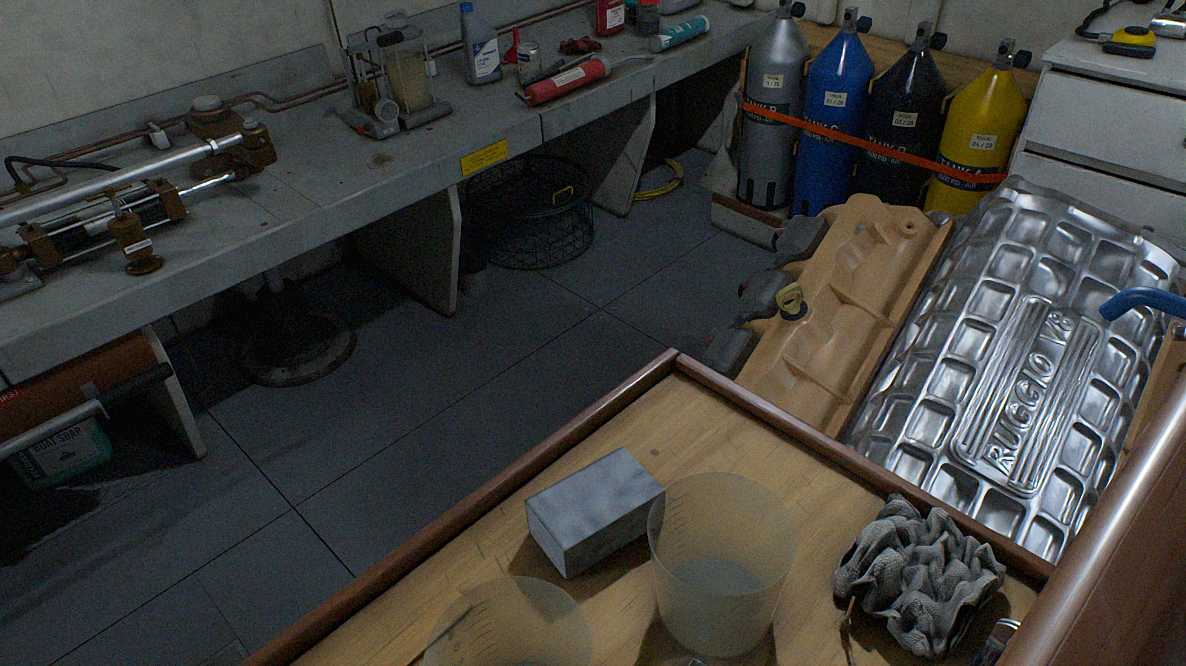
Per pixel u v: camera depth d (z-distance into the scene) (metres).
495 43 2.257
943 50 2.353
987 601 0.582
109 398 1.548
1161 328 1.133
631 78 2.274
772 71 2.354
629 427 0.756
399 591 0.627
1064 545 0.985
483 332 2.357
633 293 2.480
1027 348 1.073
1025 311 1.099
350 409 2.122
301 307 2.204
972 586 0.571
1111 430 1.050
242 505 1.882
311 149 2.008
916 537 0.623
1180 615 0.084
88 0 1.860
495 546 0.656
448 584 0.630
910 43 2.358
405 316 2.433
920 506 0.660
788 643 0.580
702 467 0.714
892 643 0.578
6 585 1.739
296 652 0.587
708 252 2.643
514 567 0.640
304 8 2.221
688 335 2.308
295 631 0.586
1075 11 2.069
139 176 1.584
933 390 1.084
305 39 2.260
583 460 0.726
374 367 2.252
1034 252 1.152
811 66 2.283
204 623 1.645
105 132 1.994
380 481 1.921
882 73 2.244
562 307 2.437
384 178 1.871
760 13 2.693
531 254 2.676
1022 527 0.980
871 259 1.290
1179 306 0.342
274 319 2.174
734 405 0.773
